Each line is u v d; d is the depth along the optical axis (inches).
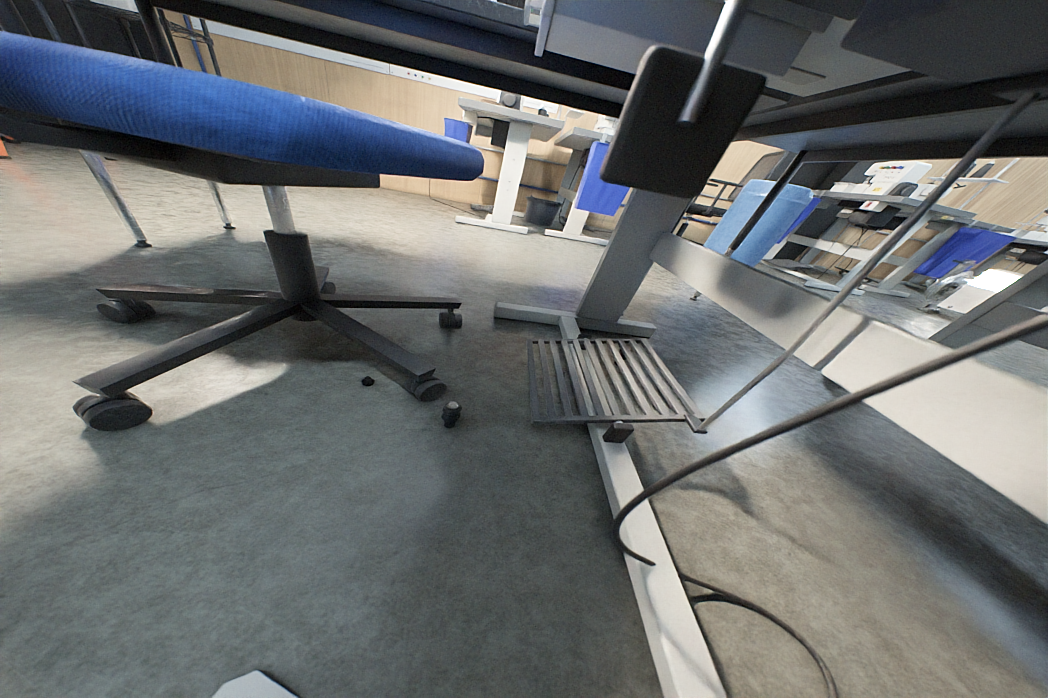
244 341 24.80
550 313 36.56
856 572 16.95
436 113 106.98
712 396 30.21
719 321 51.05
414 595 12.65
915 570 17.69
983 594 17.15
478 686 10.77
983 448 9.20
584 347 29.71
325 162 11.28
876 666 13.35
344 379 23.03
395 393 22.70
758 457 23.68
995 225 93.35
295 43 94.25
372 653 11.01
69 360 20.00
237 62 96.97
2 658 9.51
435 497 16.40
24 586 10.92
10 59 8.95
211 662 10.18
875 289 111.56
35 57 8.84
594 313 36.86
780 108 29.34
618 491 16.66
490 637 11.94
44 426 15.98
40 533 12.25
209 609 11.24
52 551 11.85
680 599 12.66
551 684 11.13
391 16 24.54
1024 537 21.40
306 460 16.92
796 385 35.56
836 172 120.56
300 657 10.62
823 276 127.09
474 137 111.99
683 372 33.43
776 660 12.91
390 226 68.02
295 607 11.70
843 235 141.16
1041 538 21.60
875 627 14.70
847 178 111.73
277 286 34.01
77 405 15.62
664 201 28.31
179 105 9.03
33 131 9.82
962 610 16.16
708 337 43.83
